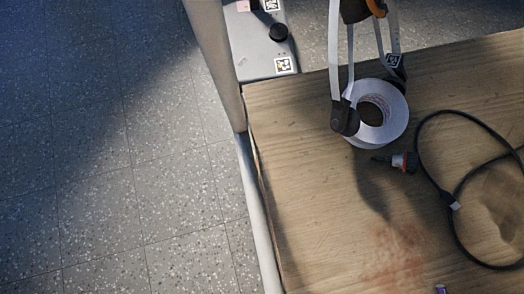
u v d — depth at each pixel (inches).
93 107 41.03
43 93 41.74
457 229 13.49
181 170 38.38
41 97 41.56
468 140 14.68
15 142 39.71
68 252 35.65
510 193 13.89
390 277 12.96
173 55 43.19
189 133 39.79
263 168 14.41
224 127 39.97
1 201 37.48
